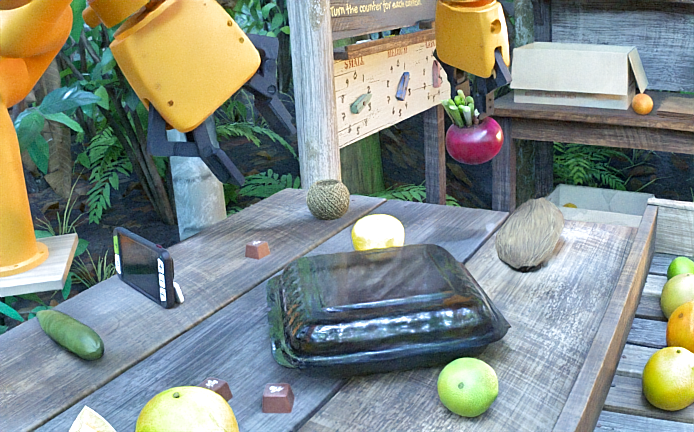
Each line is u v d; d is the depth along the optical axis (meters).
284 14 4.245
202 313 0.819
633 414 0.629
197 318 0.807
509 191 2.188
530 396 0.622
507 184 2.184
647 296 0.852
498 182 2.196
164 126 0.573
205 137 0.588
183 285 0.900
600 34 2.416
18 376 0.679
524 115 2.058
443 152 2.073
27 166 1.859
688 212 0.935
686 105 1.970
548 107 2.075
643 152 3.683
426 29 1.782
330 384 0.663
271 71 0.619
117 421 0.607
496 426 0.583
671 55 2.312
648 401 0.635
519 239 0.953
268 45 0.616
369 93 1.595
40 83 1.883
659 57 2.336
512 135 2.137
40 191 3.084
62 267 0.931
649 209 0.942
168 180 2.678
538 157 2.645
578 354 0.685
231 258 0.983
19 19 0.810
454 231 1.110
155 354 0.729
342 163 2.806
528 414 0.595
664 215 0.954
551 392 0.625
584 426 0.530
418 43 1.801
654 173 3.530
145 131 2.694
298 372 0.687
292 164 3.191
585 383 0.548
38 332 0.778
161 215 2.613
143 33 0.530
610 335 0.619
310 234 1.059
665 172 3.516
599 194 2.467
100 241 2.506
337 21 1.450
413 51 1.779
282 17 4.044
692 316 0.662
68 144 1.997
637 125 1.902
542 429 0.572
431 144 2.044
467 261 0.950
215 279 0.914
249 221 1.131
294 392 0.652
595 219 2.232
